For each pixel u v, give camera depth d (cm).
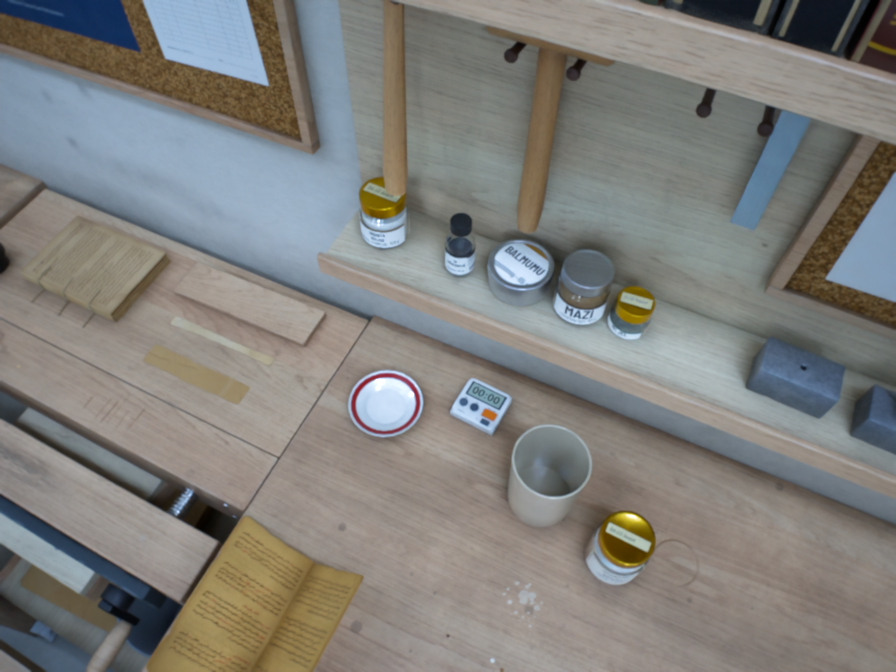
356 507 92.0
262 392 102.1
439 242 79.5
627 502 92.5
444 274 76.8
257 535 81.2
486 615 84.1
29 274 111.9
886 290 58.8
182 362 105.0
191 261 116.7
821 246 58.6
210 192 103.8
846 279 59.9
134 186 113.5
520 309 74.0
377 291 76.7
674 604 84.8
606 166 64.2
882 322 61.7
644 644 82.1
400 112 63.2
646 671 80.3
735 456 95.5
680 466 95.5
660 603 84.9
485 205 76.0
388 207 73.6
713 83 31.4
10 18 89.4
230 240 113.0
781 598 85.1
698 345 71.5
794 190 56.9
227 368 104.5
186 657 73.6
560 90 55.8
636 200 65.7
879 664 80.3
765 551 88.6
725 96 53.3
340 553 88.4
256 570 80.4
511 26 33.9
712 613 84.1
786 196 57.7
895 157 49.3
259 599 80.1
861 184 52.3
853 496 90.0
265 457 96.1
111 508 91.5
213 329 108.6
